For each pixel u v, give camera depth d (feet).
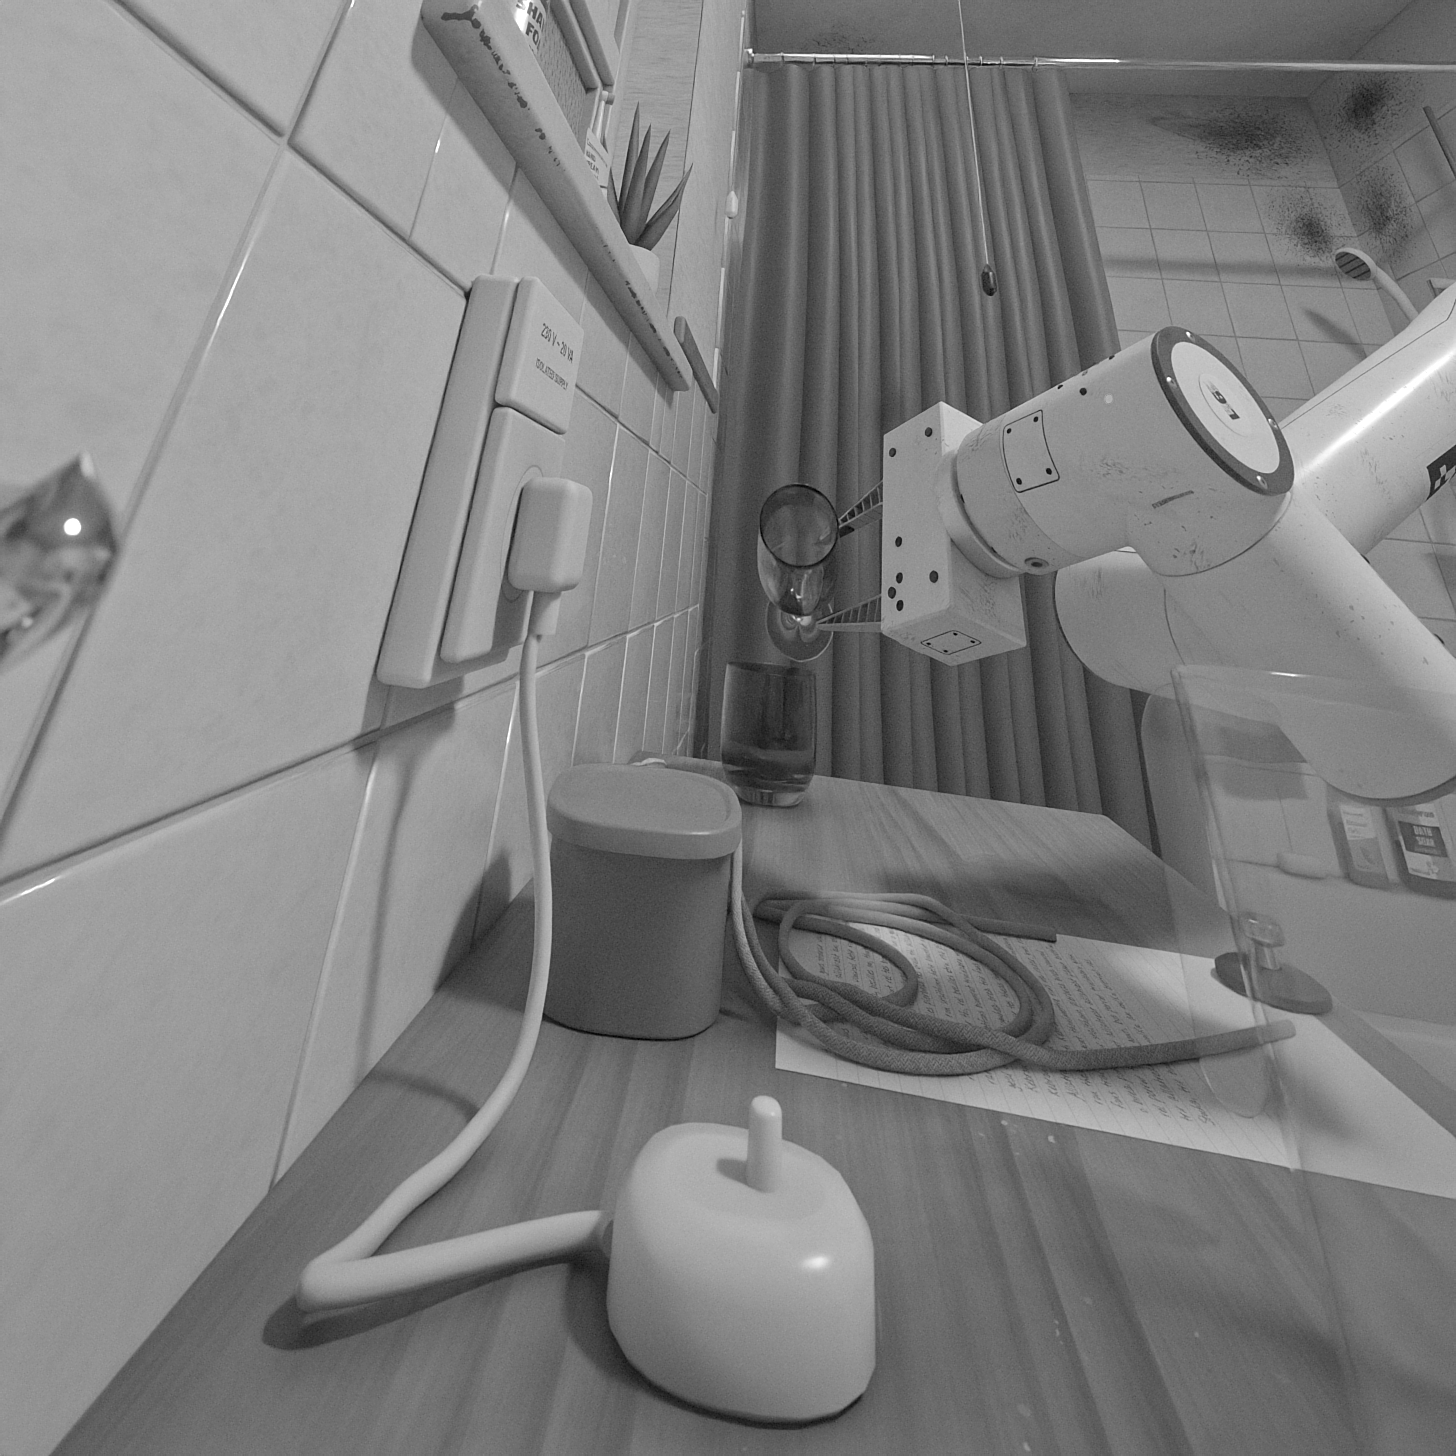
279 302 0.668
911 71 5.364
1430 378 1.640
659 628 2.660
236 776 0.630
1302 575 1.044
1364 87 6.849
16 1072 0.455
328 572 0.749
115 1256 0.526
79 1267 0.499
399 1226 0.653
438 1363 0.548
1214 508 1.083
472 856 1.112
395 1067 0.844
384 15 0.823
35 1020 0.466
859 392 4.276
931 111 5.186
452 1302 0.593
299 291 0.694
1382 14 6.518
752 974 1.010
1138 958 1.282
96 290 0.494
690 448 3.337
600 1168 0.735
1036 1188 0.766
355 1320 0.572
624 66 3.335
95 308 0.493
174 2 0.548
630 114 3.300
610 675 1.947
